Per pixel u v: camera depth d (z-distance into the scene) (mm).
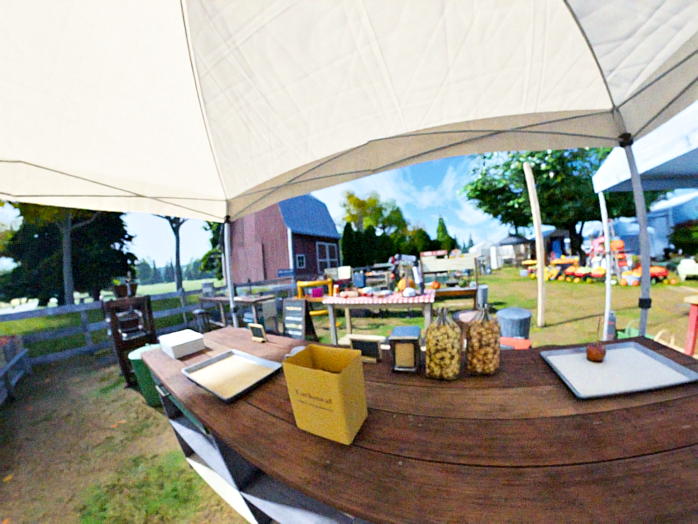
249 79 723
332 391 368
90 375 1472
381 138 1019
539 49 476
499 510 170
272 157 1233
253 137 1071
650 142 815
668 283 2583
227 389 563
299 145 1138
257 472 590
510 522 147
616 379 320
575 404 318
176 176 1112
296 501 486
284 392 583
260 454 324
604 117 571
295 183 1268
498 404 416
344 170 1177
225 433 370
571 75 512
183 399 474
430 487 241
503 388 473
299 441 374
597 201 5966
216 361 771
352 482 269
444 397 499
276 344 1035
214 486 670
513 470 229
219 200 1544
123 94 491
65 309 1720
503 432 323
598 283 4460
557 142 705
